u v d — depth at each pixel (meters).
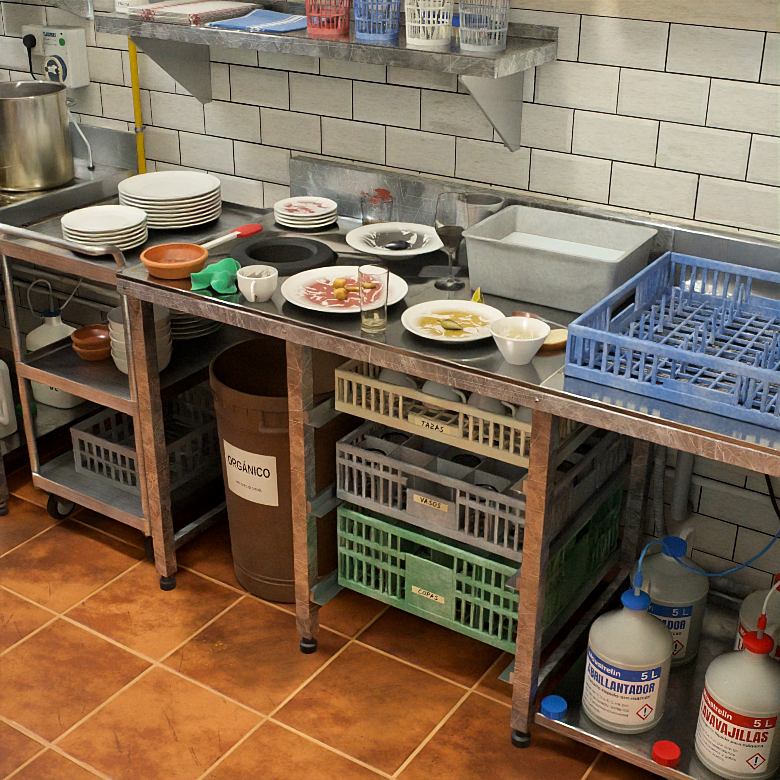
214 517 3.030
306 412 2.419
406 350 2.169
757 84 2.302
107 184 3.262
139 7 2.799
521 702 2.375
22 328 3.979
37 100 3.049
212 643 2.742
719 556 2.760
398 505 2.491
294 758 2.396
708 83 2.356
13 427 3.358
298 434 2.450
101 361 3.039
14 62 3.502
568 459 2.554
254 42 2.599
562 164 2.606
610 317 2.181
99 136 3.388
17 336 2.955
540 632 2.314
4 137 3.065
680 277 2.493
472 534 2.410
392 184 2.826
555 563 2.487
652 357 2.144
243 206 3.109
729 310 2.255
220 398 2.697
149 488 2.811
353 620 2.827
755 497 2.609
